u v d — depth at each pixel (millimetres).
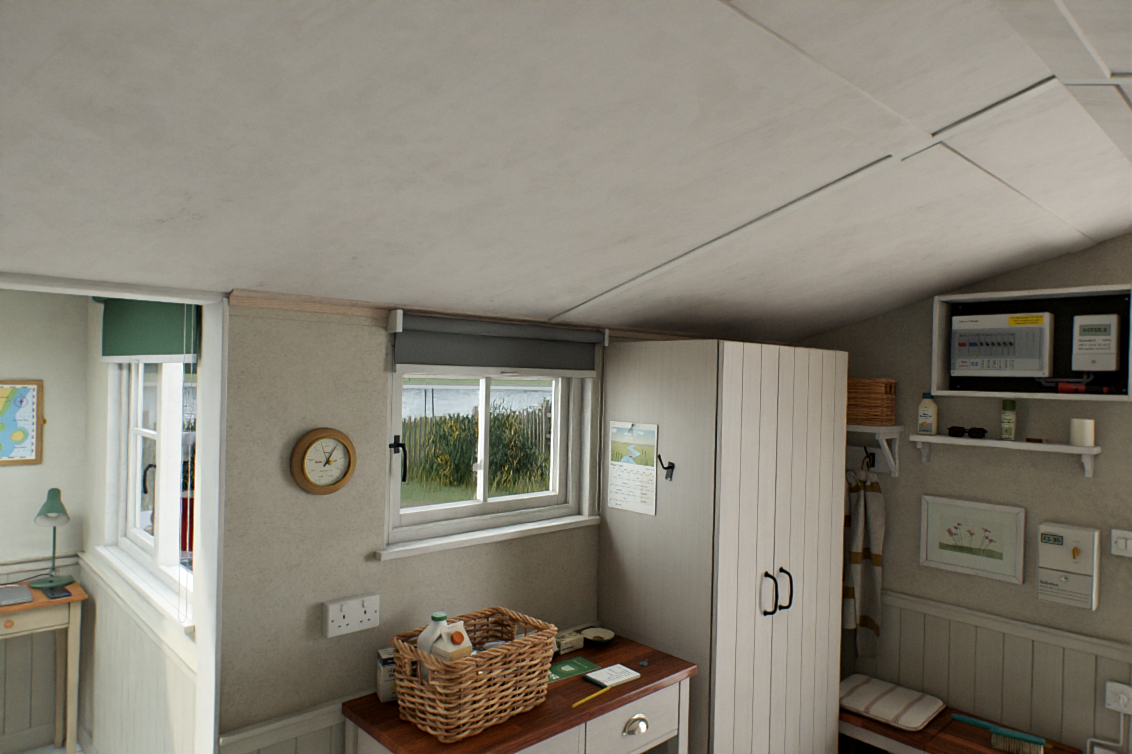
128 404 3029
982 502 2754
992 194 1840
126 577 2607
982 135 1515
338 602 1848
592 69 1073
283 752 1782
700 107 1225
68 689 3000
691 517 2253
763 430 2338
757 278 2255
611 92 1139
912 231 2056
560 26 969
